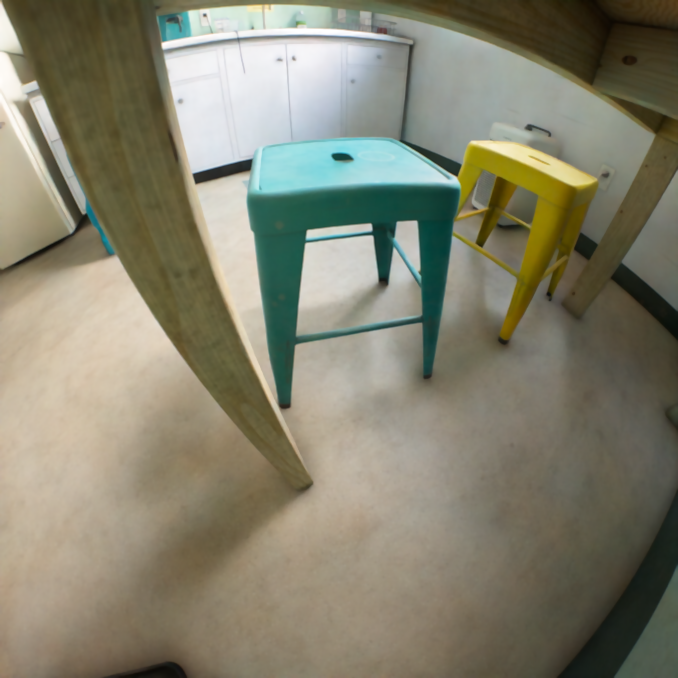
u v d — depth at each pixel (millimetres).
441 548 432
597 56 187
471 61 1124
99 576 332
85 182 65
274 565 408
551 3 130
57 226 1096
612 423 577
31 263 1081
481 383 669
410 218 365
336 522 467
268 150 456
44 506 390
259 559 413
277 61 1188
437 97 1474
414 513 478
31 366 637
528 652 281
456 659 292
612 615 282
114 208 77
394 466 541
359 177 346
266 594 372
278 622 340
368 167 378
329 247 1034
